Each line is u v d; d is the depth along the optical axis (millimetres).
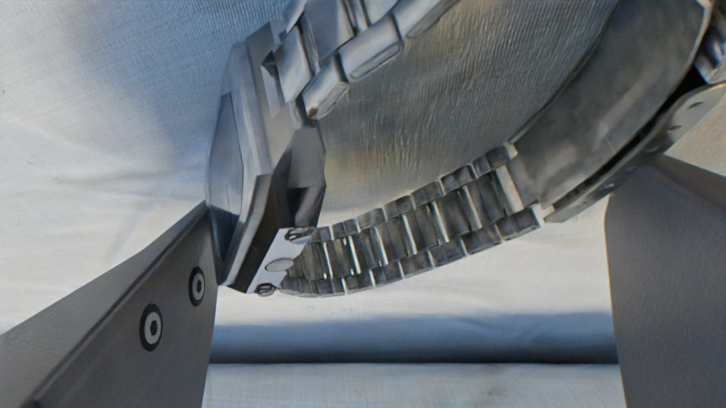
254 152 62
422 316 164
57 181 117
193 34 76
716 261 52
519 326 161
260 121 64
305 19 58
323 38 54
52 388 58
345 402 163
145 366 78
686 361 57
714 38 50
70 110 94
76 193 121
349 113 86
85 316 70
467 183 93
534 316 153
